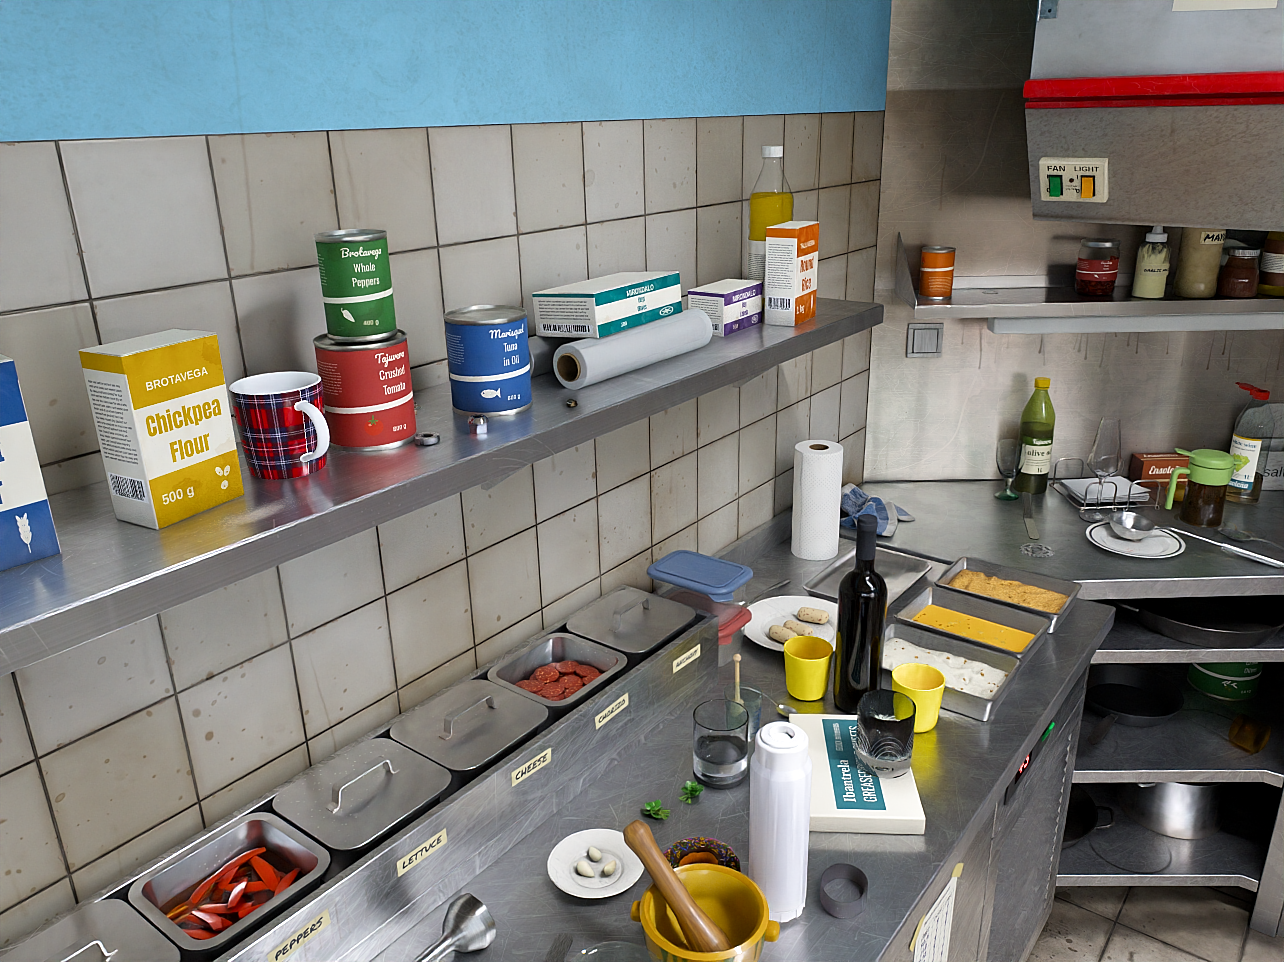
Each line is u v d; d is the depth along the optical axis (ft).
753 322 5.477
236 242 3.580
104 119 3.149
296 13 3.589
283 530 2.953
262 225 3.646
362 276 3.431
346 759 4.219
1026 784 5.665
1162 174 5.858
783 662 5.744
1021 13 7.181
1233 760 7.332
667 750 4.980
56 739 3.418
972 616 6.140
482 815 4.139
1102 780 7.279
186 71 3.321
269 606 3.995
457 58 4.198
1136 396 8.172
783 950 3.787
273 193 3.656
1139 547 7.070
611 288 4.383
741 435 6.692
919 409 8.227
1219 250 7.164
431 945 3.682
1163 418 8.235
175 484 2.966
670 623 5.272
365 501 3.175
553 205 4.830
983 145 7.499
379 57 3.898
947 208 7.662
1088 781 7.284
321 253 3.424
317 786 4.053
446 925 3.741
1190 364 8.074
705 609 5.819
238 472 3.161
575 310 4.362
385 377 3.524
